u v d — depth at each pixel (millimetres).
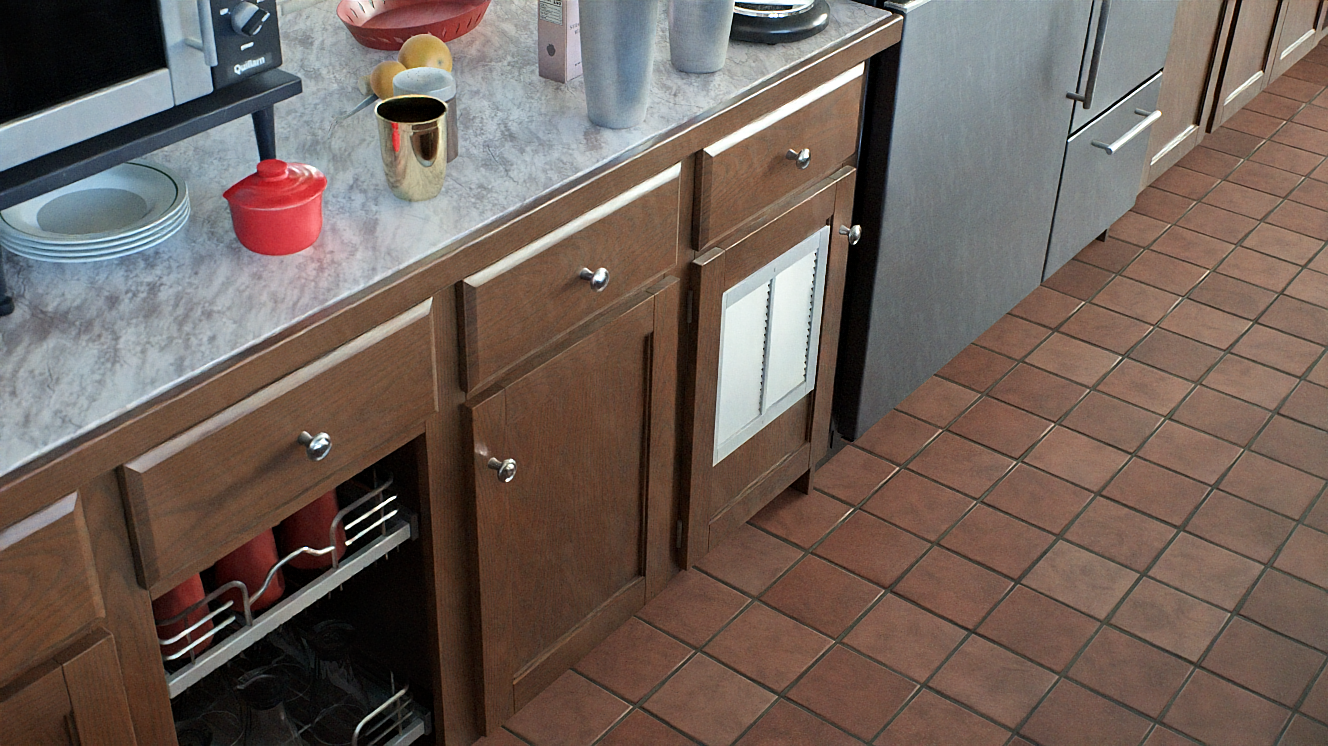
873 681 2479
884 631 2576
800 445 2682
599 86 1947
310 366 1645
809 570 2696
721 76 2131
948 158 2676
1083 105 2994
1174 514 2858
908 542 2767
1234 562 2752
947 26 2492
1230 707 2458
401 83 1832
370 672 2191
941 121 2601
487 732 2186
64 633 1498
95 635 1546
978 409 3118
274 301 1609
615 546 2305
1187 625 2612
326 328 1591
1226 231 3782
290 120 1970
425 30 2145
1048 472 2954
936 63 2508
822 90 2299
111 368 1498
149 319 1572
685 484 2411
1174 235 3757
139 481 1507
